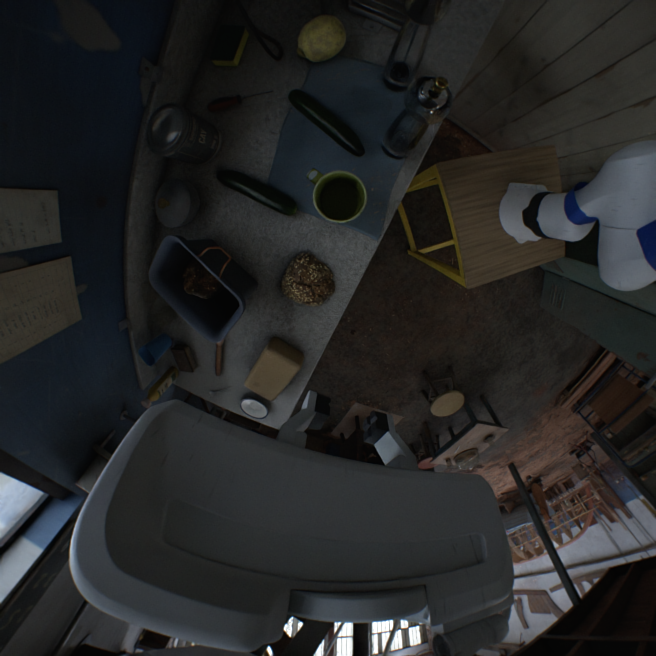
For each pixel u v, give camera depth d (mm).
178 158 266
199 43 177
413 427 2010
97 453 371
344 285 464
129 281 386
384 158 329
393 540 59
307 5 160
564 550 3360
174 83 202
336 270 448
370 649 561
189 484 52
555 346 1463
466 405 1511
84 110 121
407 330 1471
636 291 392
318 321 510
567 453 2764
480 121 654
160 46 142
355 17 173
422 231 1143
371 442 131
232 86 249
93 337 328
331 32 164
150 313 517
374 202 374
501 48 272
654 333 381
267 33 190
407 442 2153
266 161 339
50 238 165
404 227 1037
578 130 349
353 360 1617
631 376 1647
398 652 3612
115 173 229
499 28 223
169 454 57
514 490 3496
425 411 1883
